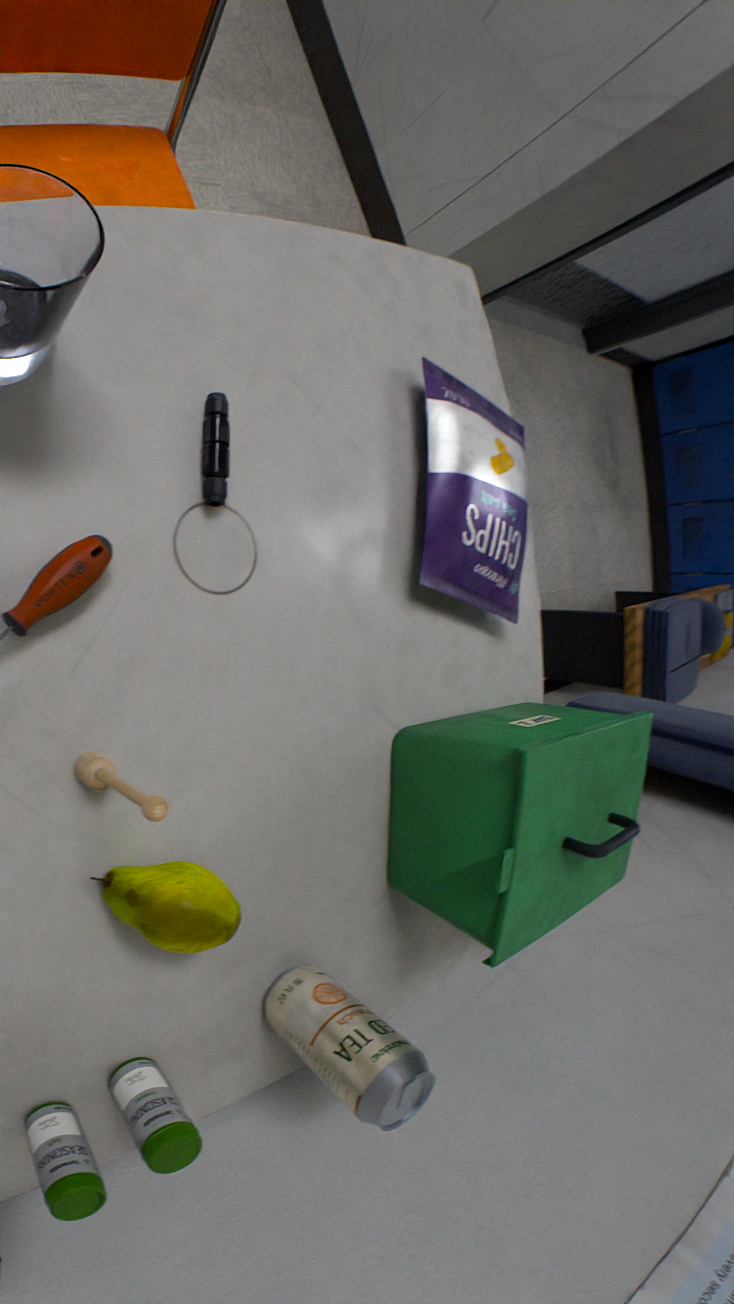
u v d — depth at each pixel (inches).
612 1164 11.25
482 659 15.65
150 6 7.30
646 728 12.26
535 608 15.64
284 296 9.73
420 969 20.16
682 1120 10.87
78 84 19.99
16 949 14.53
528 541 14.53
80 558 10.56
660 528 51.90
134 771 13.67
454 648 15.14
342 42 17.51
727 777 20.12
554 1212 11.12
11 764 12.77
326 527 12.60
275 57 20.21
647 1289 7.66
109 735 13.16
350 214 28.85
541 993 18.62
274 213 28.12
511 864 11.71
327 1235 13.99
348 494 12.38
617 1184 10.64
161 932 12.64
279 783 14.97
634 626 34.72
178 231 8.50
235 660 13.32
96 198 14.22
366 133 22.45
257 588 12.77
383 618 14.04
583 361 40.13
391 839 16.71
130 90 20.82
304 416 11.26
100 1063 16.81
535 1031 17.21
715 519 42.00
